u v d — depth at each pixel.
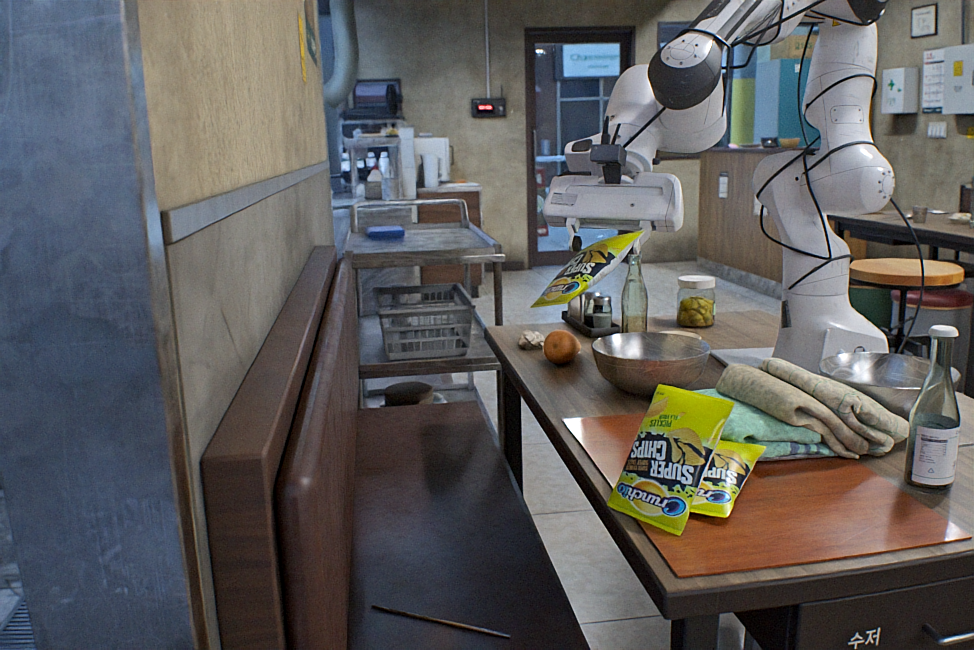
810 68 1.414
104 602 0.606
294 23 1.936
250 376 0.911
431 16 6.954
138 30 0.560
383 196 4.426
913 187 6.672
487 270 7.446
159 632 0.616
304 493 0.700
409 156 5.841
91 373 0.571
